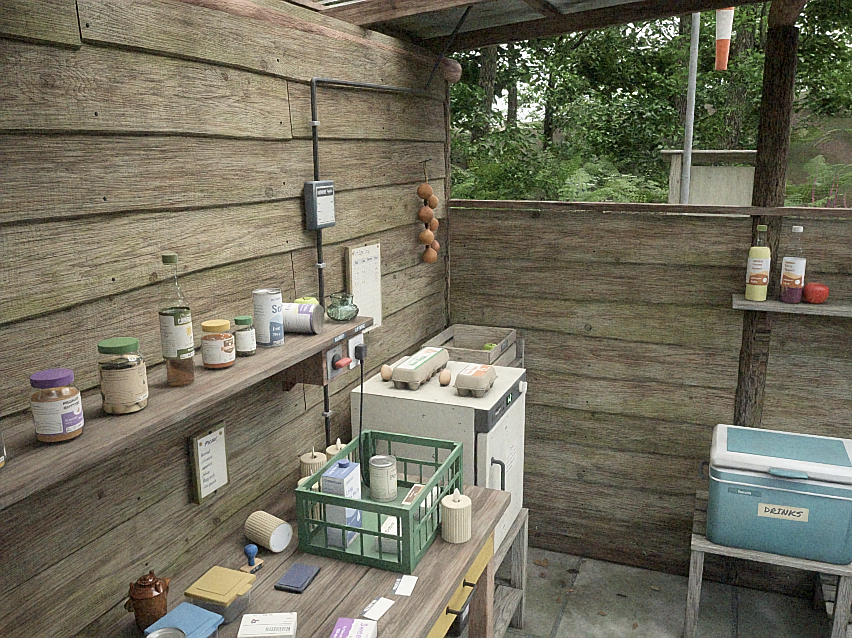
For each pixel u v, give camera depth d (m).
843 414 2.783
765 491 2.472
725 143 15.676
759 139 2.694
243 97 1.826
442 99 3.064
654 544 3.193
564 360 3.164
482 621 2.117
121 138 1.472
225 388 1.464
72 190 1.363
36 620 1.361
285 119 2.002
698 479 3.055
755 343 2.822
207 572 1.576
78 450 1.156
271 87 1.937
